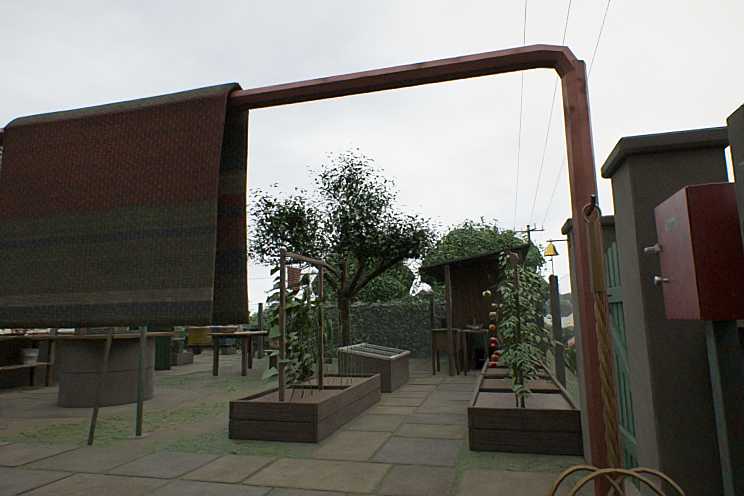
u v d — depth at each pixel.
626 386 2.499
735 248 1.246
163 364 9.612
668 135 1.648
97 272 1.108
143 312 1.049
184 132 1.095
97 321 1.086
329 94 1.053
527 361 3.775
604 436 0.813
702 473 1.516
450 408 5.019
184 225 1.067
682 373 1.567
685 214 1.305
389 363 6.209
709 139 1.614
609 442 0.776
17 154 1.216
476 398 3.988
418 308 11.652
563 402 3.778
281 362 3.933
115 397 5.611
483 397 4.077
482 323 8.631
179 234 1.067
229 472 3.034
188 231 1.063
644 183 1.675
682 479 1.527
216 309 1.112
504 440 3.370
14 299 1.157
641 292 1.637
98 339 5.620
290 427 3.785
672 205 1.398
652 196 1.662
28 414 5.166
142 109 1.134
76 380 5.546
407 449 3.484
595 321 0.841
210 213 1.042
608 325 0.844
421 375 7.942
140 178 1.104
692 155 1.648
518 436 3.350
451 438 3.785
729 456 1.281
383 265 10.186
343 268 10.476
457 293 8.838
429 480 2.813
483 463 3.124
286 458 3.317
